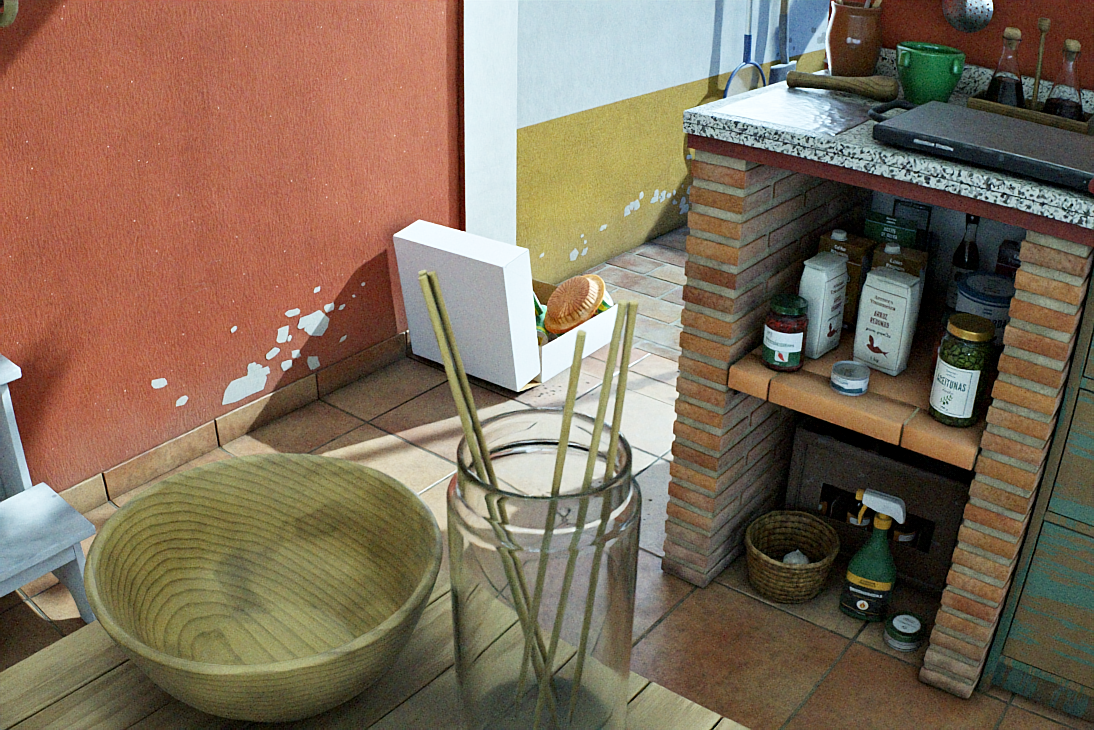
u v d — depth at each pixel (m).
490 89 2.874
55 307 2.011
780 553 2.116
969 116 1.604
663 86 3.604
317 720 0.522
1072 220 1.350
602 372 2.875
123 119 2.019
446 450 2.495
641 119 3.553
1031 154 1.406
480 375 2.777
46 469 2.087
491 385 2.796
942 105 1.666
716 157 1.701
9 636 1.798
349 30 2.437
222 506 0.593
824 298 1.791
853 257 1.895
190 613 0.560
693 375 1.881
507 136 2.991
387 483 0.583
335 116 2.486
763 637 1.909
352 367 2.775
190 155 2.183
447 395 2.740
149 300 2.204
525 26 2.941
